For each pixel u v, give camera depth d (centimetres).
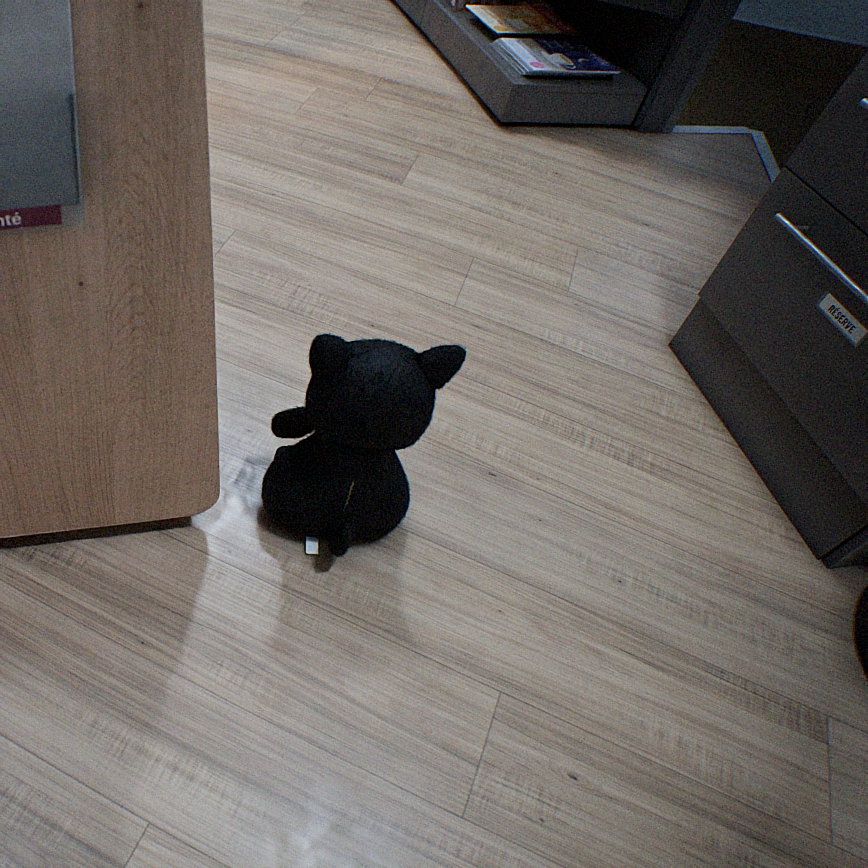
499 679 98.6
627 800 87.8
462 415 128.0
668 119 190.3
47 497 102.9
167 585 108.4
